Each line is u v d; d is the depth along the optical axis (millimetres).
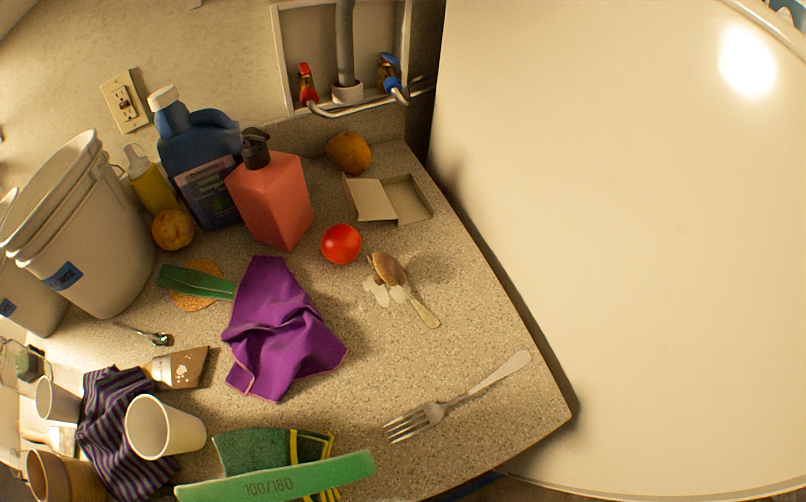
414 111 560
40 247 147
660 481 135
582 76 184
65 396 159
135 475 148
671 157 133
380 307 352
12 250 109
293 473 147
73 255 199
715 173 99
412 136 614
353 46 399
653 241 168
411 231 429
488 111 335
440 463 239
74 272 206
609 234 215
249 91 397
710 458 85
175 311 324
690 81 93
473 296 366
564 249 280
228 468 143
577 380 287
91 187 211
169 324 311
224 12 269
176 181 310
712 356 111
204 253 388
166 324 310
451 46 352
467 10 282
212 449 223
